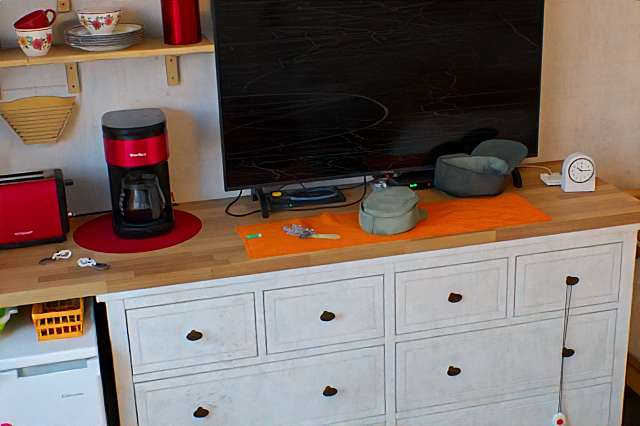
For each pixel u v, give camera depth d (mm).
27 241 2663
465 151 3026
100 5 2749
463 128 2998
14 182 2657
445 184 2928
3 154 2813
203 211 2909
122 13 2771
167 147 2672
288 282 2575
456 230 2680
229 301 2548
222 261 2526
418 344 2741
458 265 2691
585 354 2905
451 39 2894
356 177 3123
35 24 2534
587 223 2746
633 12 3186
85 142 2863
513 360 2844
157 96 2874
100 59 2587
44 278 2459
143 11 2784
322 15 2769
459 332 2773
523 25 2938
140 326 2506
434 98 2941
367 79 2866
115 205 2804
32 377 2387
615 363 2945
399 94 2908
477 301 2746
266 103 2811
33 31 2534
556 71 3183
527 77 2998
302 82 2818
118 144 2594
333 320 2647
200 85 2896
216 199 3013
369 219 2671
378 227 2661
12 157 2823
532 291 2783
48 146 2839
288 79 2805
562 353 2850
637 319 3154
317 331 2645
